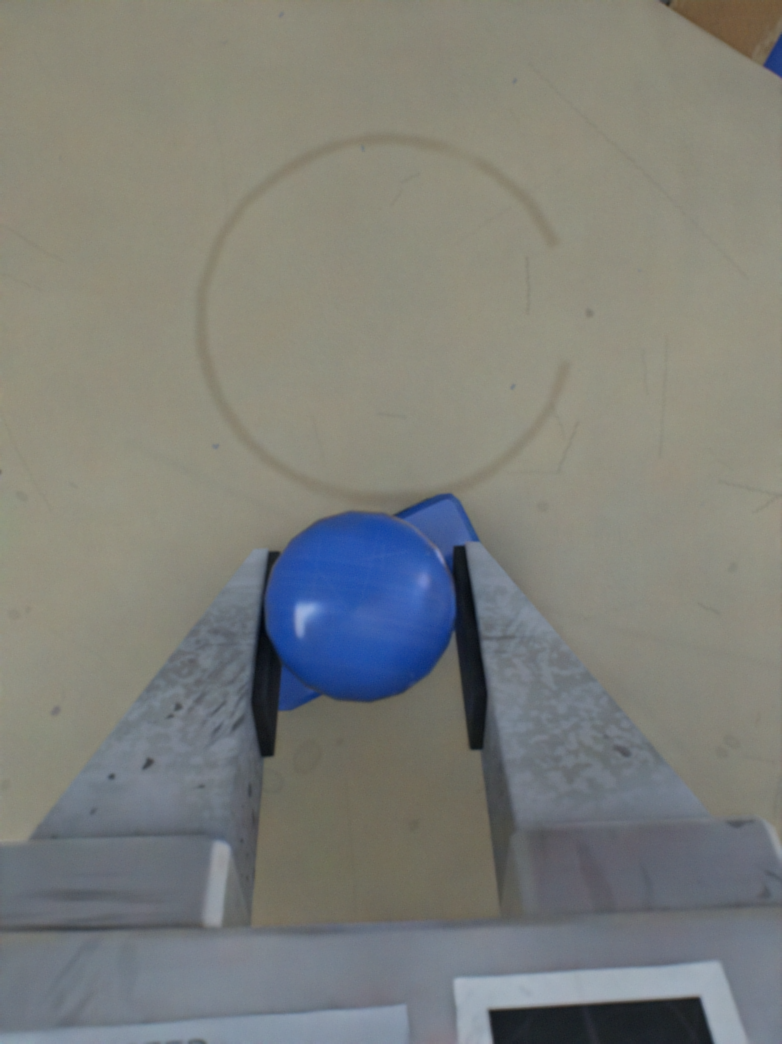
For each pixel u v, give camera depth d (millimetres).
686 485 177
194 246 181
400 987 67
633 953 68
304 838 173
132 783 102
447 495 166
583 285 180
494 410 178
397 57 183
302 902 172
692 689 175
